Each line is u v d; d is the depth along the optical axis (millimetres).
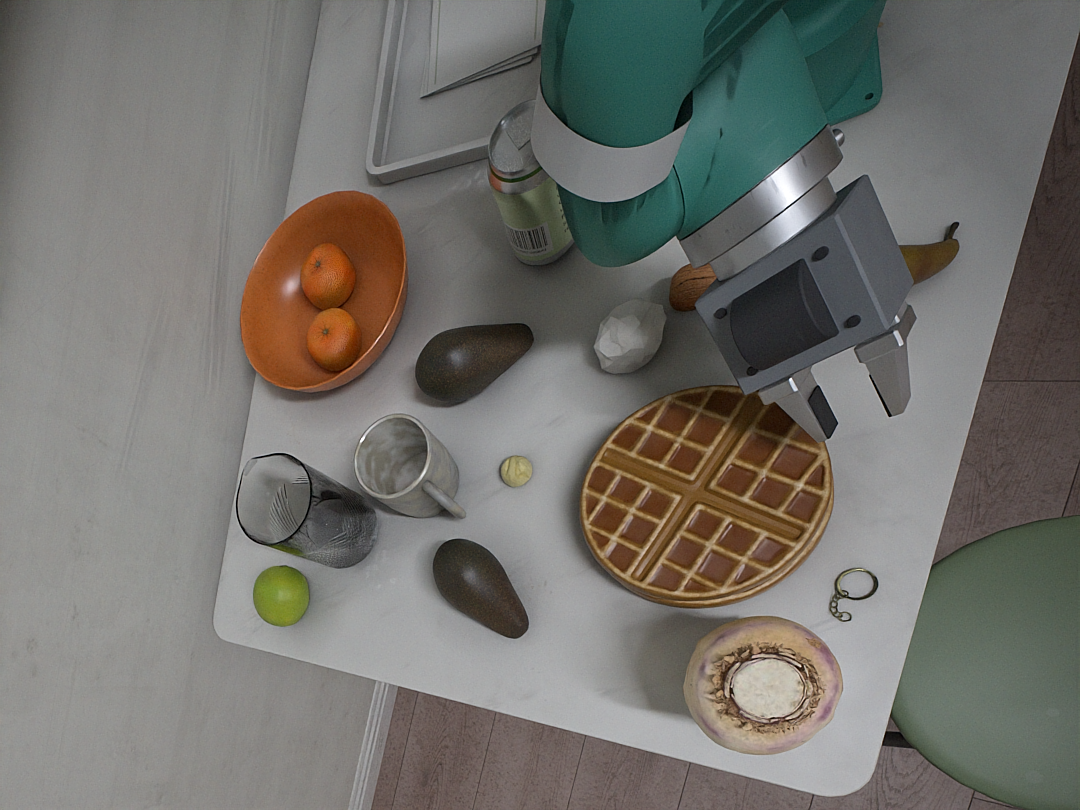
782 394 378
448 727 1358
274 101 690
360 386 650
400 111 630
